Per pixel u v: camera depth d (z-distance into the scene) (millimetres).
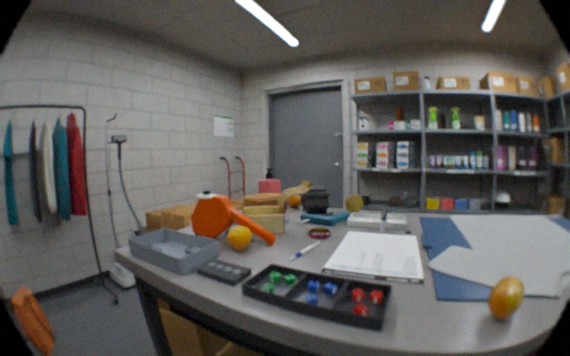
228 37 2571
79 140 1283
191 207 2253
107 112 1916
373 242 625
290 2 1909
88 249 1743
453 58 2385
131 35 2009
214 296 382
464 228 638
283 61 3440
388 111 2861
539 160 1939
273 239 632
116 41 1867
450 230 648
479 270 372
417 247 560
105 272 1875
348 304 349
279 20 2244
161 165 2552
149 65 2286
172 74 2591
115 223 2032
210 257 528
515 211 1853
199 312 446
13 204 824
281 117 3824
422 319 286
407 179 2829
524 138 2024
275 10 2045
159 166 2527
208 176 3253
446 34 2159
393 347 241
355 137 3091
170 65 2548
